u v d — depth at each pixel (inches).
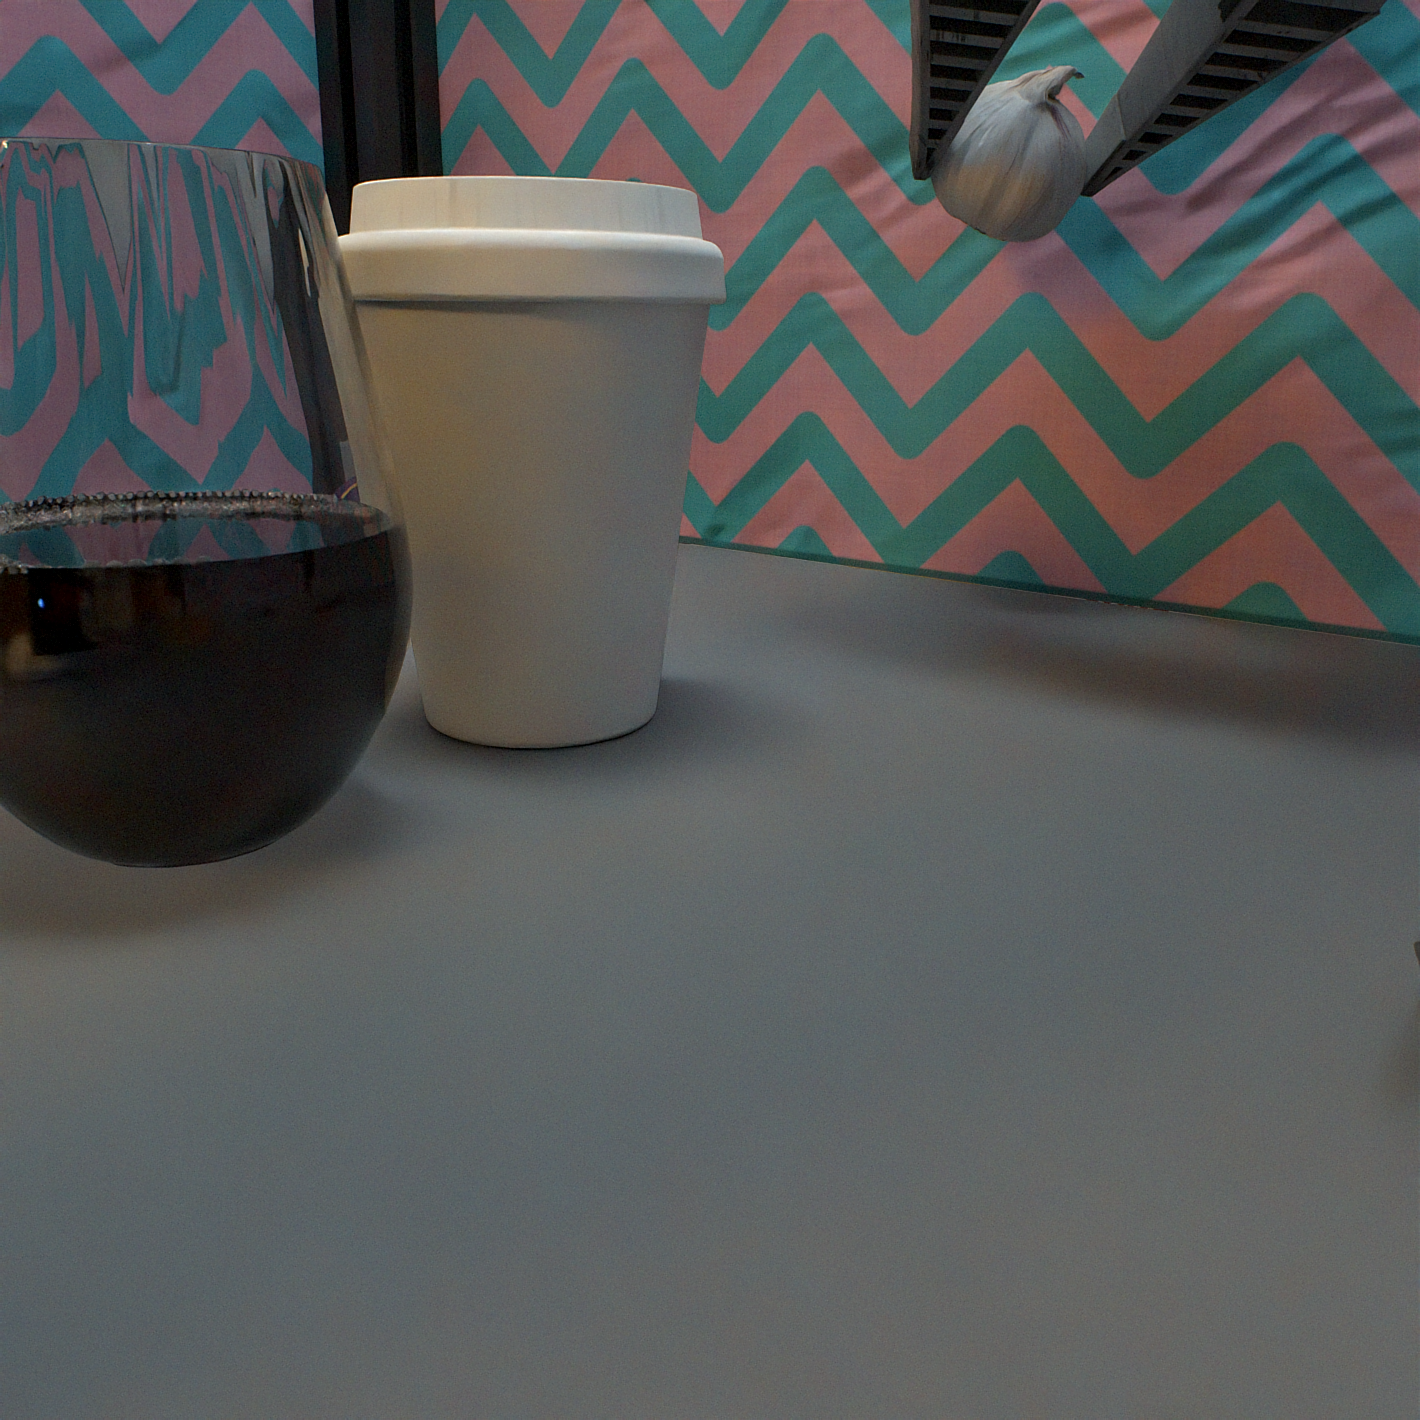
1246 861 10.05
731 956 8.50
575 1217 6.05
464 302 10.74
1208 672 15.32
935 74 14.78
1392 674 15.31
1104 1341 5.35
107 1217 6.02
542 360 10.92
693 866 9.86
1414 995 8.09
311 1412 4.97
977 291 19.08
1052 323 18.53
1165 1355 5.28
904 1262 5.78
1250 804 11.21
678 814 10.87
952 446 19.87
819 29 19.64
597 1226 5.99
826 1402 5.04
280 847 10.13
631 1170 6.38
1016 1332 5.39
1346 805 11.21
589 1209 6.10
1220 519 17.75
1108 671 15.32
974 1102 6.96
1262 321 16.89
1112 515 18.63
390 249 10.72
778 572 20.87
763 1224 6.02
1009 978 8.25
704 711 13.65
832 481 21.27
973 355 19.34
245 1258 5.77
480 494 11.39
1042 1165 6.45
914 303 19.72
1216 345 17.29
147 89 21.71
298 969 8.28
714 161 21.25
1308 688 14.70
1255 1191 6.27
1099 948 8.65
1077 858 10.07
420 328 10.96
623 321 11.05
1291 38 14.72
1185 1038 7.59
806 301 20.81
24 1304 5.49
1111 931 8.89
